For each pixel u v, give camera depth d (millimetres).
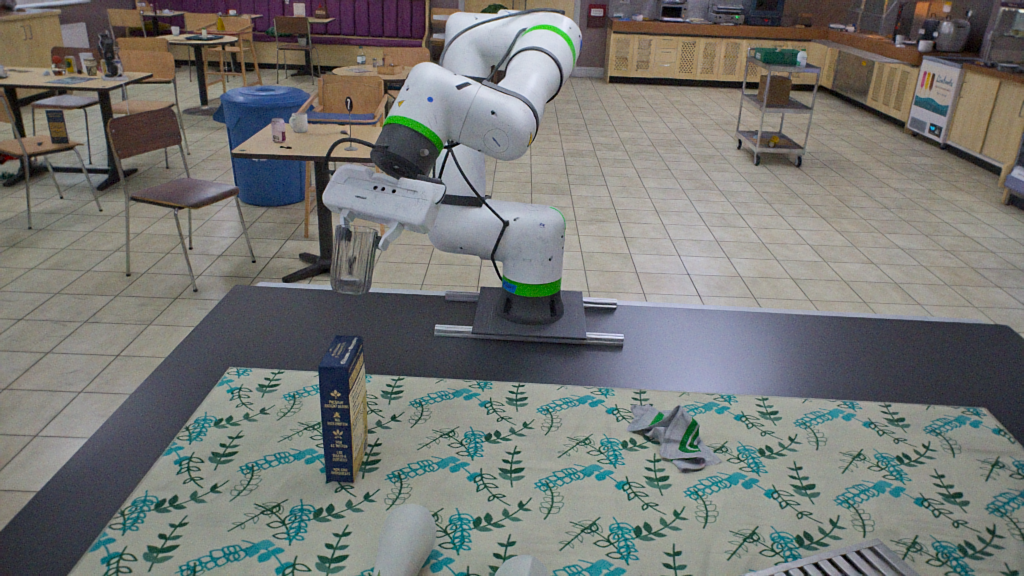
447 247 1701
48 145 4775
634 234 5031
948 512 1208
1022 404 1523
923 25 8596
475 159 1668
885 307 4104
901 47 8591
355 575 1037
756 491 1237
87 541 1077
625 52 11141
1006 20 7746
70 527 1101
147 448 1279
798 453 1338
